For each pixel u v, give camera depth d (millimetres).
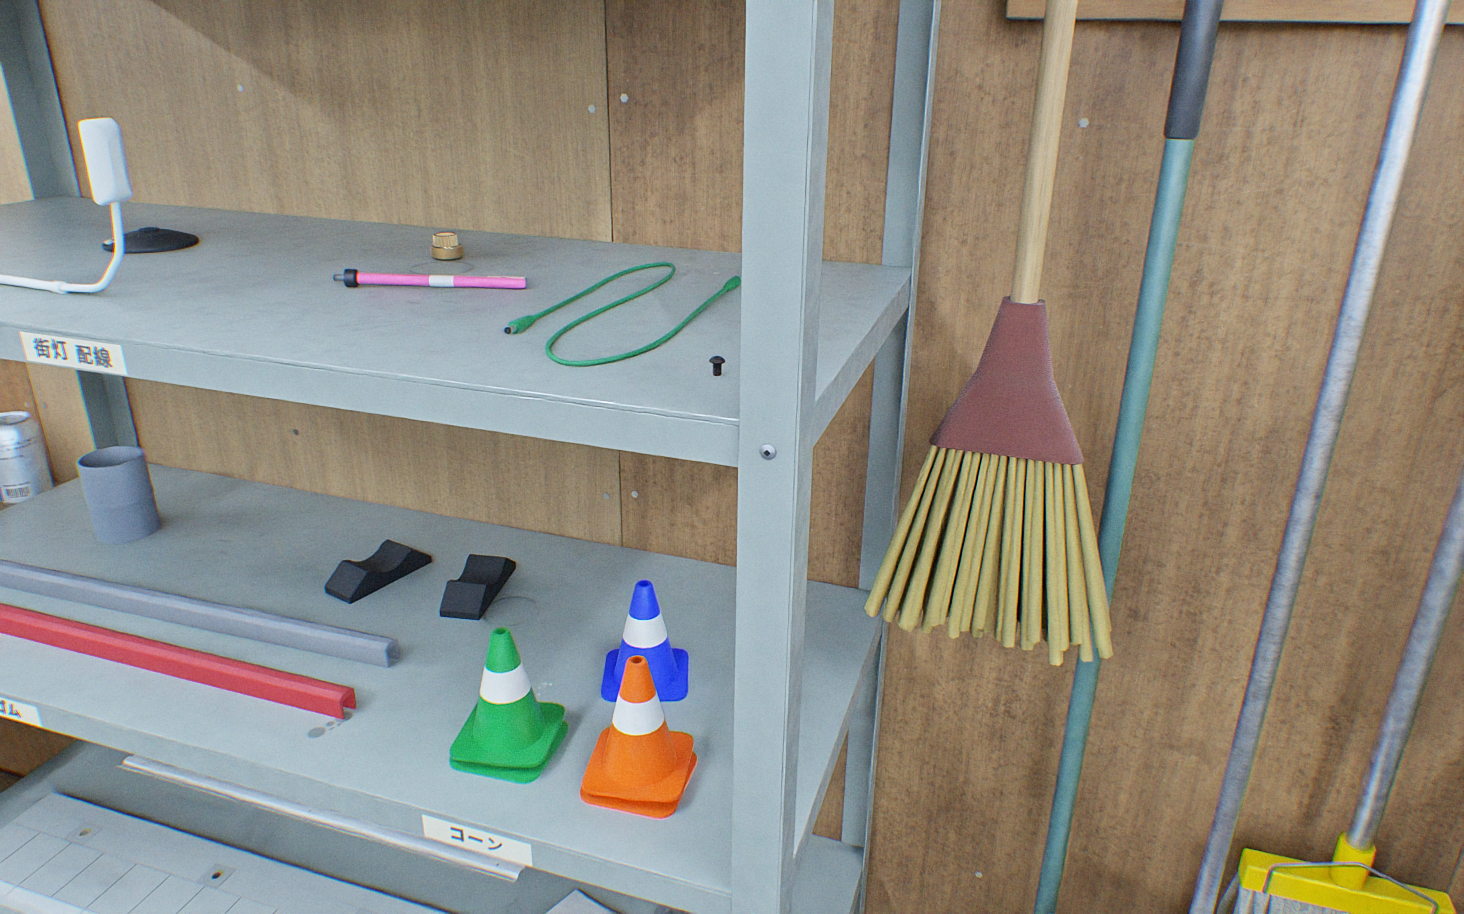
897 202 936
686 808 783
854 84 915
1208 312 890
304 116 1110
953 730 1130
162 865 1156
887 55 898
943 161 915
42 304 777
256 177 1159
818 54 491
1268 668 802
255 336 707
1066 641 838
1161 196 793
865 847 1180
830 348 703
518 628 1013
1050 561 819
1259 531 944
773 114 501
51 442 1435
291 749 838
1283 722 1004
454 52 1027
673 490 1133
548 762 829
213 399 1305
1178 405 927
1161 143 854
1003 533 833
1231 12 787
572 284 866
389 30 1041
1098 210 888
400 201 1110
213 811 1261
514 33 1000
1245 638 986
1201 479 944
